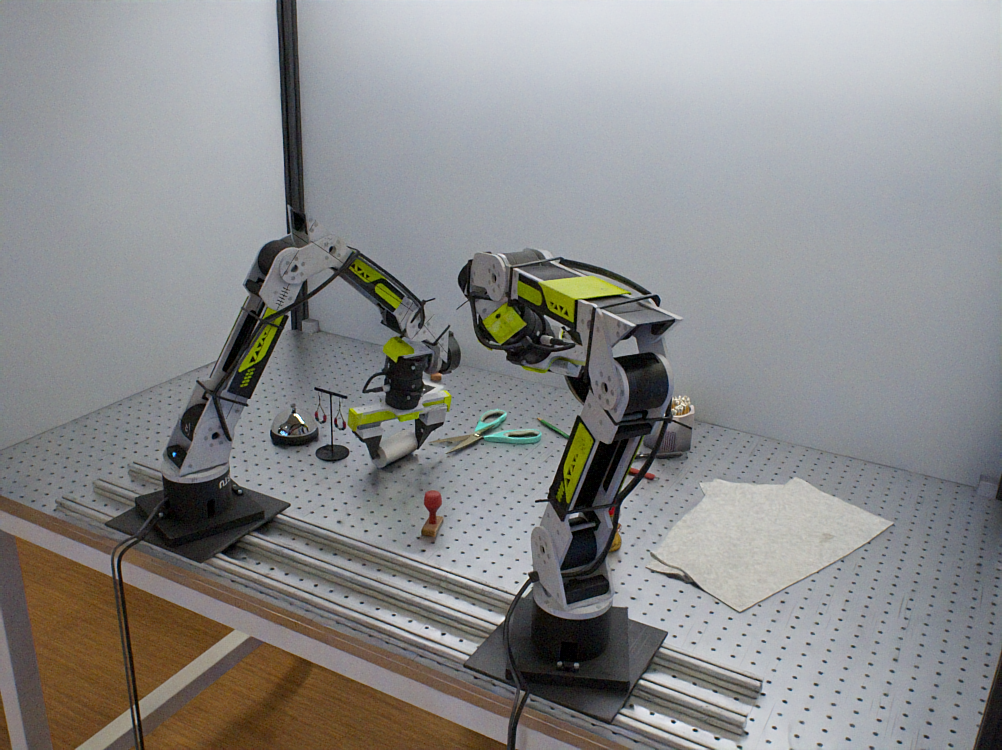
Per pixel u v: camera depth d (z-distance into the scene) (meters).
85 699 2.383
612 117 1.755
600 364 0.953
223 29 1.882
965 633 1.272
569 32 1.743
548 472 1.648
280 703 2.395
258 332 1.350
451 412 1.862
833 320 1.681
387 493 1.560
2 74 1.505
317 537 1.415
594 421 0.988
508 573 1.362
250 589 1.304
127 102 1.721
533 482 1.613
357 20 1.946
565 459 1.047
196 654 2.555
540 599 1.121
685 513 1.536
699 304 1.789
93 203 1.704
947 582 1.382
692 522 1.506
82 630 2.630
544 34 1.767
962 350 1.595
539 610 1.124
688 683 1.160
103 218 1.730
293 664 2.533
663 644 1.195
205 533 1.367
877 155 1.562
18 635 1.690
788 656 1.214
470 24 1.831
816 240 1.651
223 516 1.396
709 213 1.726
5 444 1.652
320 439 1.732
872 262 1.619
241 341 1.417
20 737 1.760
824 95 1.572
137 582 1.426
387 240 2.084
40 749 1.790
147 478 1.563
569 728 1.092
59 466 1.603
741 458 1.725
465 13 1.828
